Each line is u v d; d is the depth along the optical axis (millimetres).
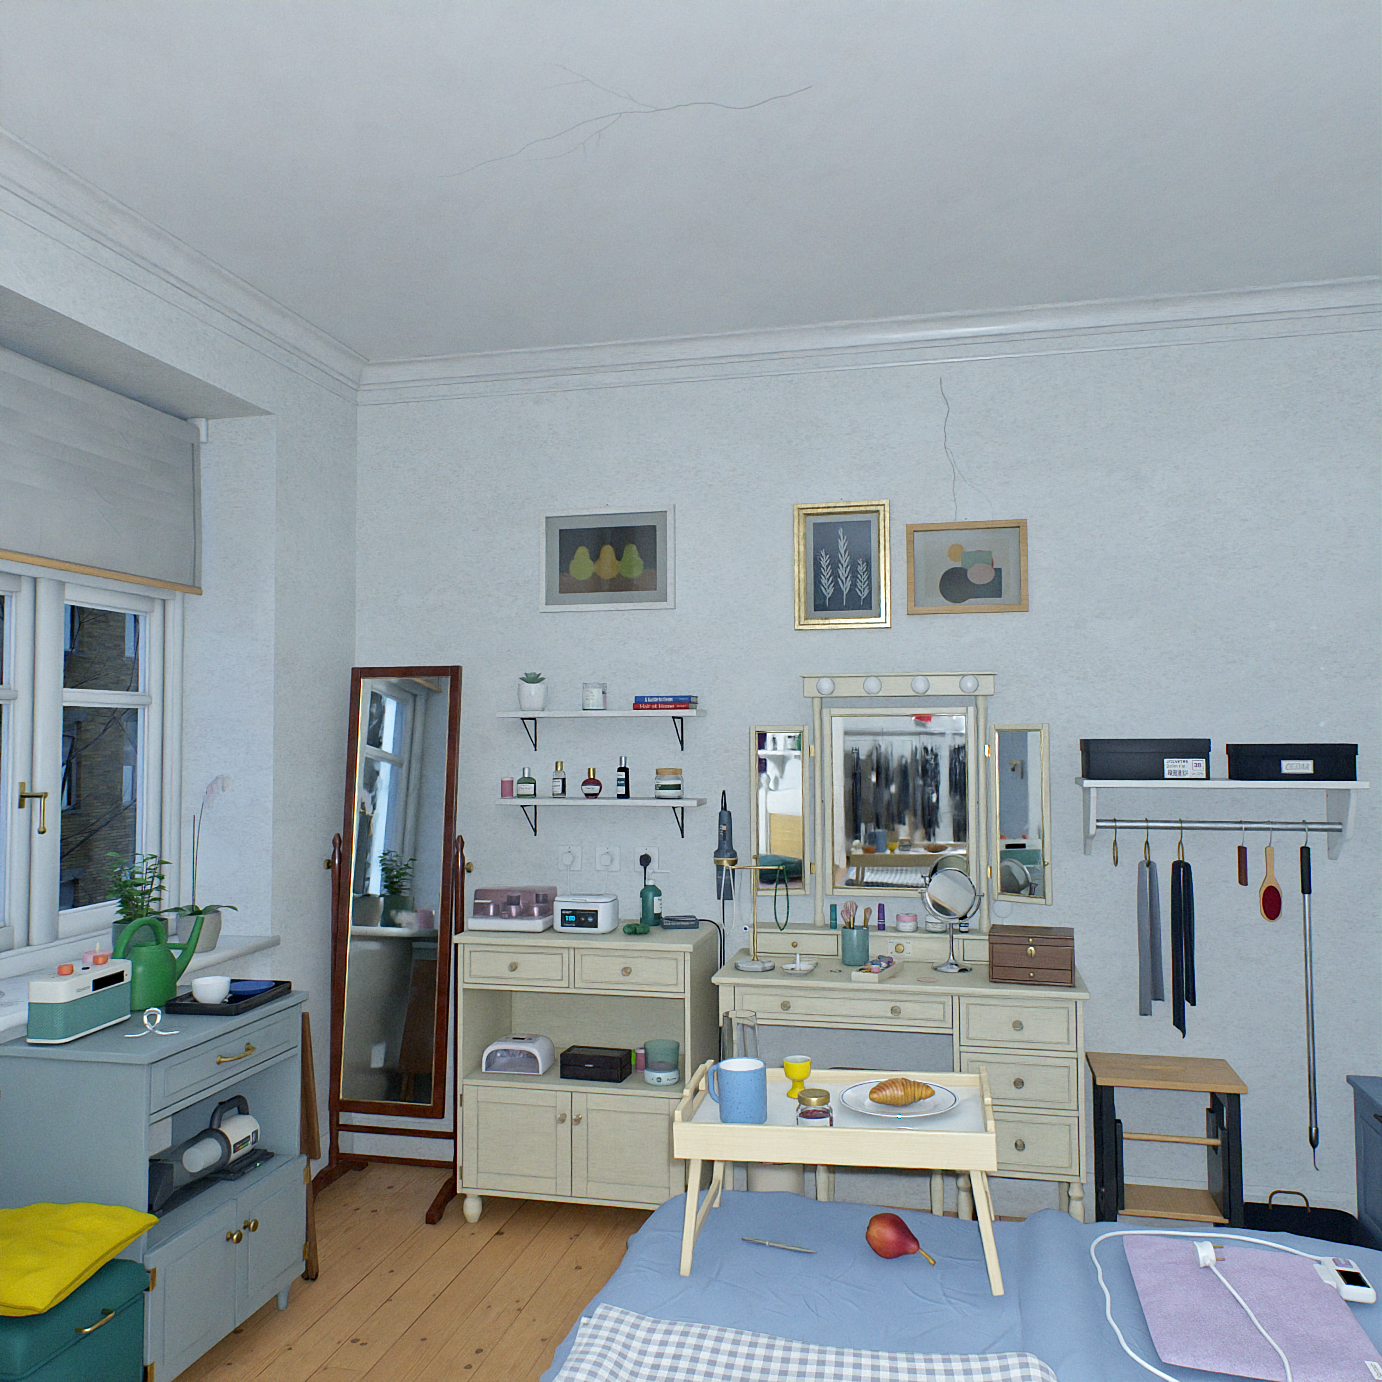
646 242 3085
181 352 3205
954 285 3391
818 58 2254
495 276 3308
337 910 3799
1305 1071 3380
